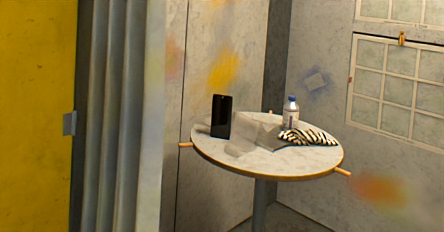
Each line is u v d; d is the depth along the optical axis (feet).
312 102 7.615
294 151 4.610
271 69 7.613
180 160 6.062
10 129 2.893
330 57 7.356
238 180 7.183
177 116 5.926
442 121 6.140
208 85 6.356
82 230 3.334
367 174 6.903
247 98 7.140
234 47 6.736
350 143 7.107
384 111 6.736
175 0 5.676
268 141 4.735
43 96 3.048
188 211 6.302
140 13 2.887
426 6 6.281
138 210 2.811
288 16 7.865
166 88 5.714
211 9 6.235
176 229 6.144
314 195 7.602
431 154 6.214
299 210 7.828
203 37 6.166
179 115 5.954
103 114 3.274
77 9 3.182
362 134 6.958
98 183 3.327
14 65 2.870
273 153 4.524
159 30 2.735
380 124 6.783
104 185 3.125
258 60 7.271
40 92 3.027
